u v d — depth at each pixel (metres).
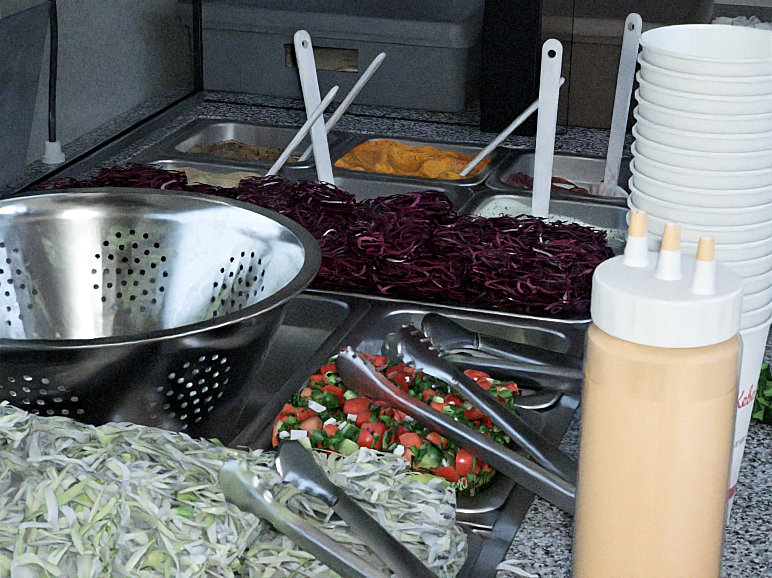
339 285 1.410
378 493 0.960
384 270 1.380
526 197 1.651
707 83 0.915
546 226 1.466
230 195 1.541
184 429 1.196
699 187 0.936
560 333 1.318
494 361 1.228
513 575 0.974
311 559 0.917
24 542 0.860
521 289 1.354
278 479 0.971
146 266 1.402
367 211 1.455
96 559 0.837
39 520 0.864
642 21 1.828
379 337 1.340
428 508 0.971
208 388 1.183
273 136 1.887
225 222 1.378
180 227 1.396
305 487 0.953
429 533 0.956
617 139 1.743
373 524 0.924
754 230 0.948
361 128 1.883
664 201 0.948
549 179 1.620
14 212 1.385
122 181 1.529
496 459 1.042
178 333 1.112
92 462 0.930
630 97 1.730
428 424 1.070
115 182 1.537
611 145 1.750
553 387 1.208
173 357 1.137
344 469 0.981
